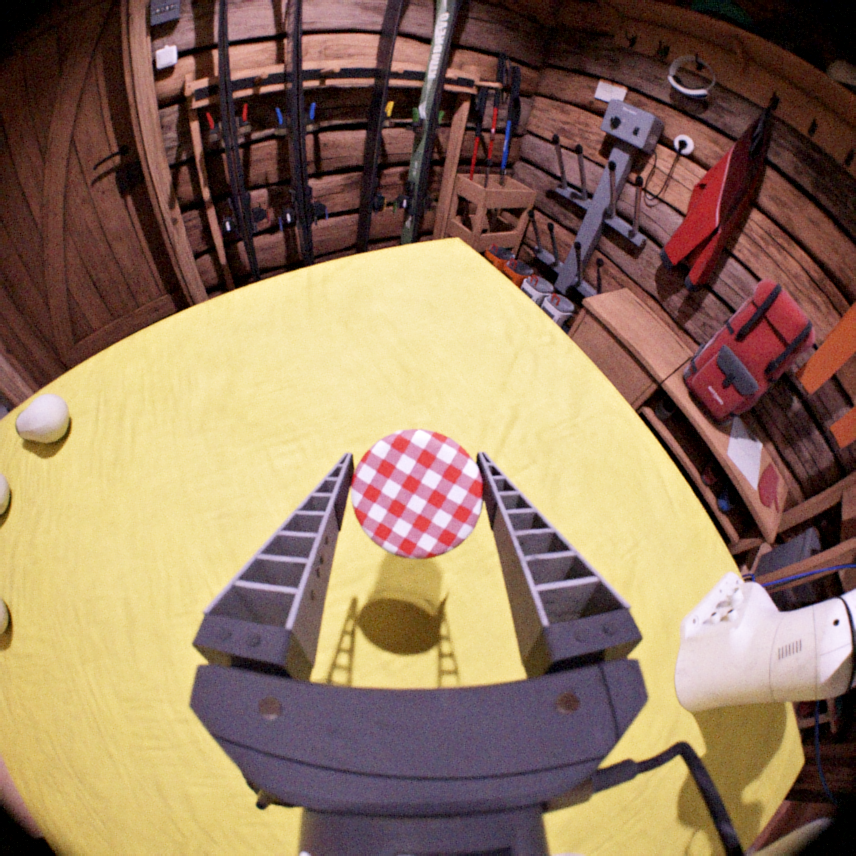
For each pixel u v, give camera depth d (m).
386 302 0.527
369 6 0.501
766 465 0.872
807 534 0.664
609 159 0.976
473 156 1.276
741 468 0.838
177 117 0.564
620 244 1.232
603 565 0.341
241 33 0.419
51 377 0.883
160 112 0.508
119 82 0.346
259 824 0.135
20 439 0.290
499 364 0.484
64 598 0.210
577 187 1.323
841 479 0.565
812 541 0.633
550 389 0.472
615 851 0.115
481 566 0.330
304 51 0.592
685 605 0.314
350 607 0.292
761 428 0.940
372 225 1.437
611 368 1.205
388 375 0.446
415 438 0.175
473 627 0.295
